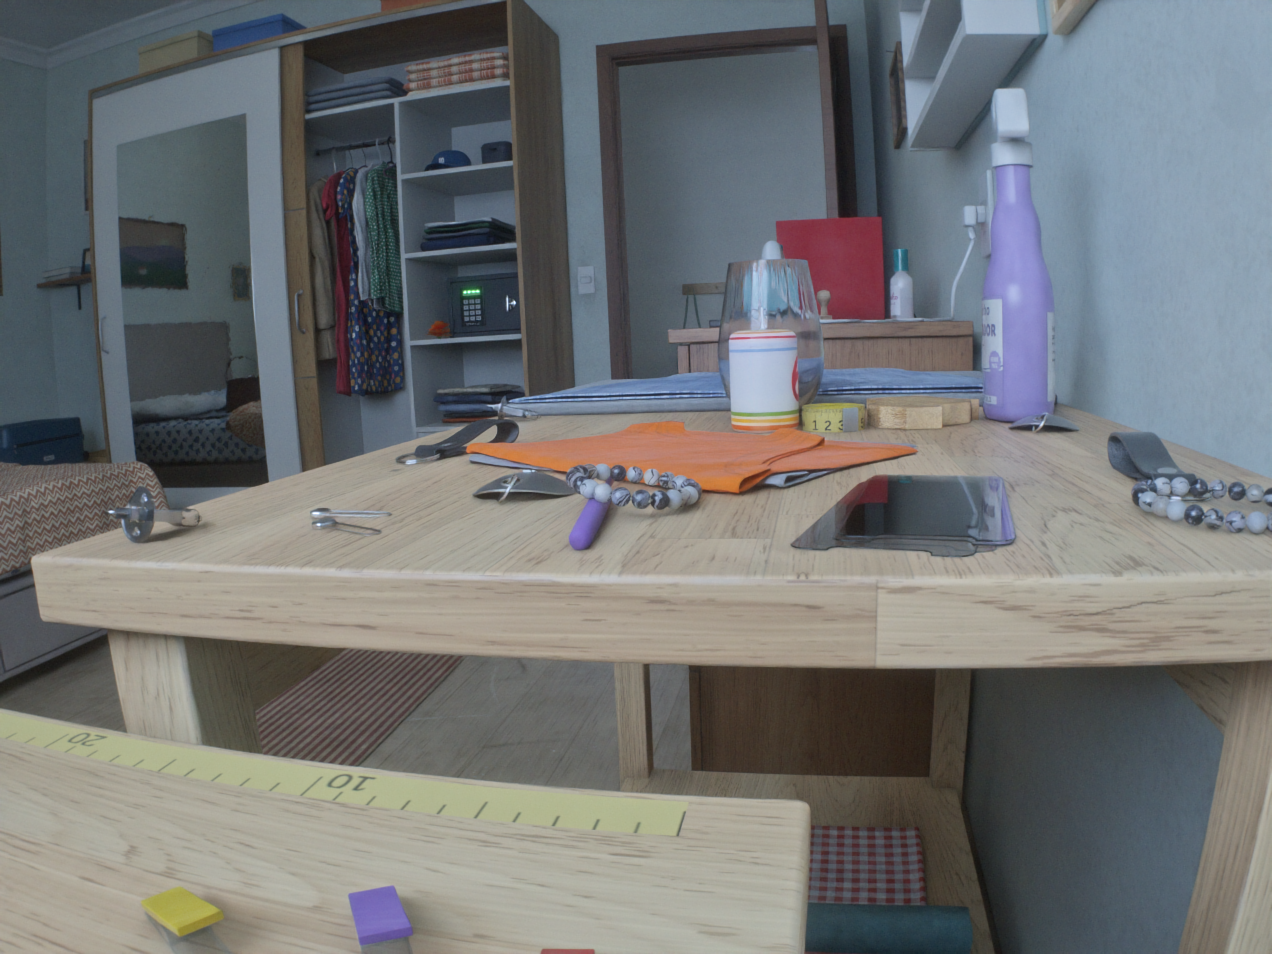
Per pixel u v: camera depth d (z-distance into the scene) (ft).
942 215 5.427
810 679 4.647
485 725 6.681
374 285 11.350
